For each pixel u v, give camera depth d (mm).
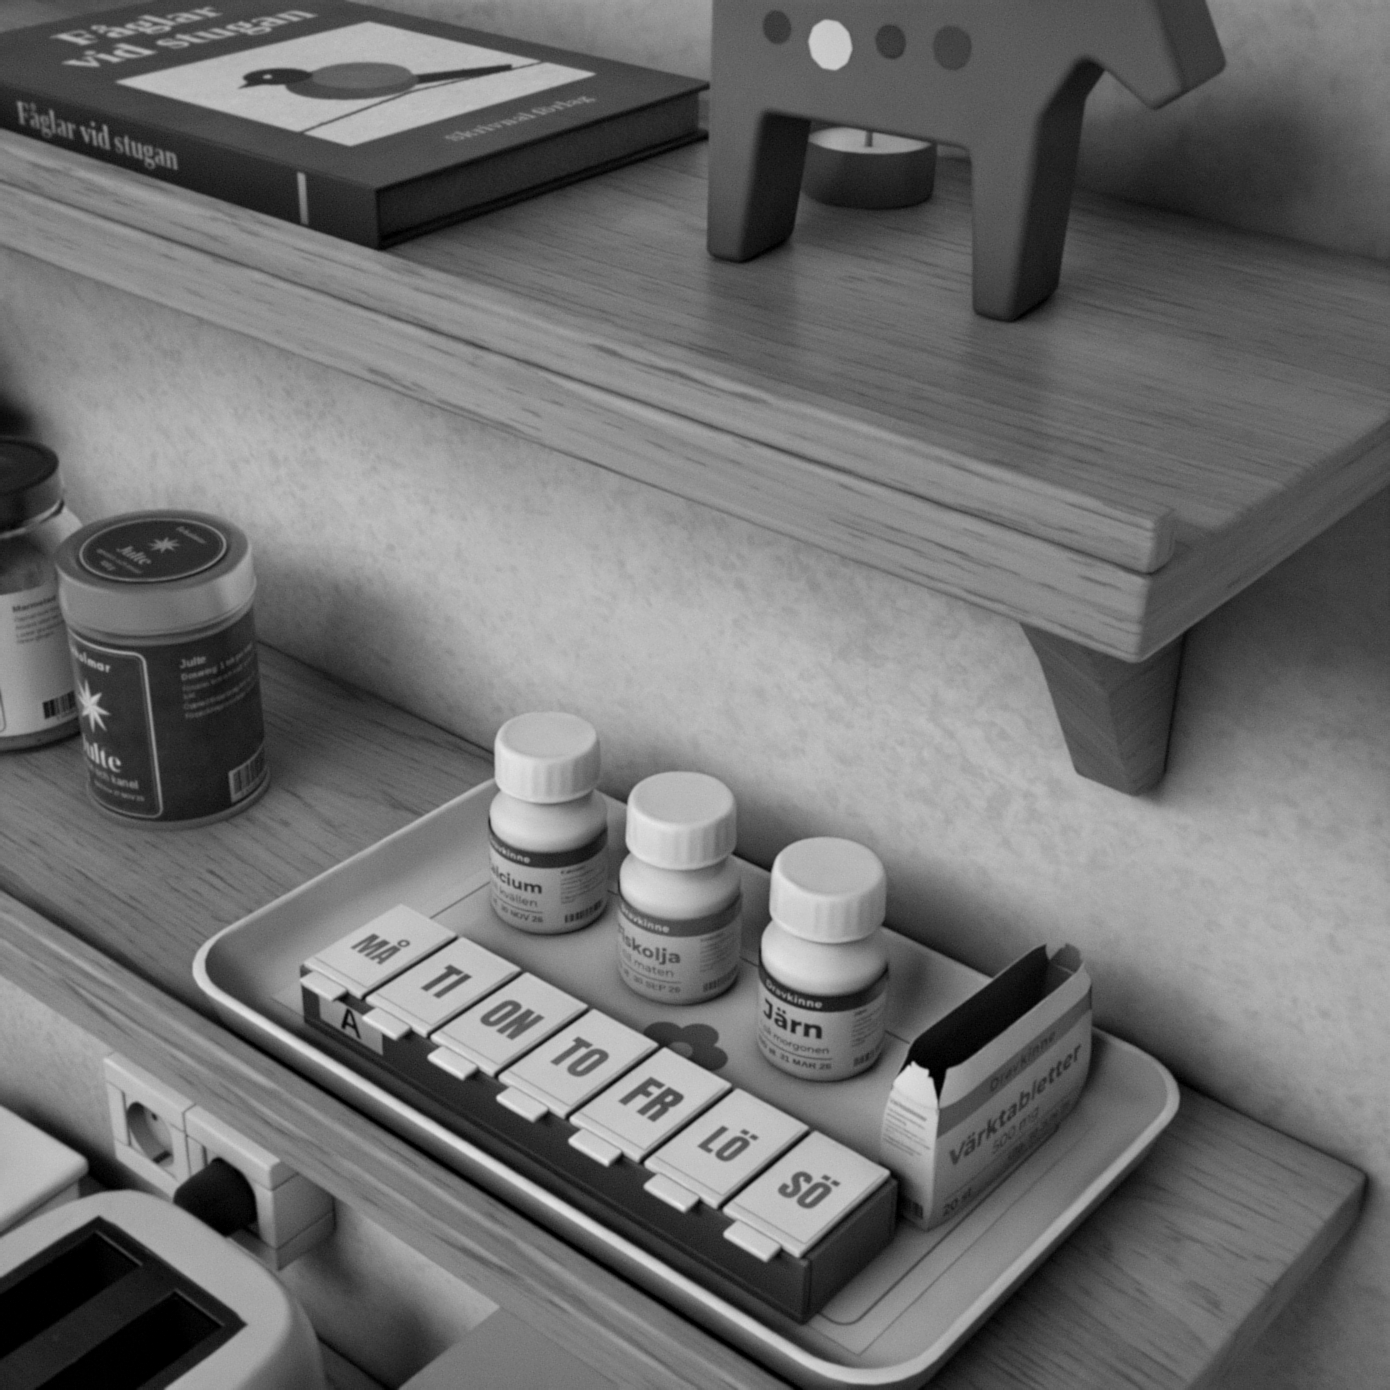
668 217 611
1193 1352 641
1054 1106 709
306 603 970
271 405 933
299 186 589
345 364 555
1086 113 635
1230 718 681
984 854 767
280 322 565
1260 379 515
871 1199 650
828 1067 726
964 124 526
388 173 583
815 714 795
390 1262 1137
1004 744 743
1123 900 735
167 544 846
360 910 808
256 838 860
